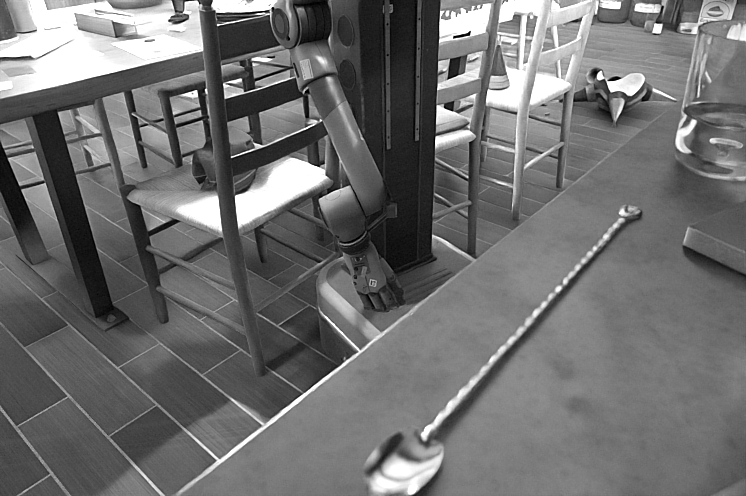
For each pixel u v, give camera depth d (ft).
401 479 0.726
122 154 9.442
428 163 4.592
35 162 9.237
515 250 1.186
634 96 10.240
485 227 7.202
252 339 4.872
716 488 0.716
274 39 3.845
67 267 6.638
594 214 1.306
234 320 5.761
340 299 4.668
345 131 3.420
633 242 1.202
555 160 8.871
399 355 0.930
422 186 4.665
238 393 4.929
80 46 5.129
